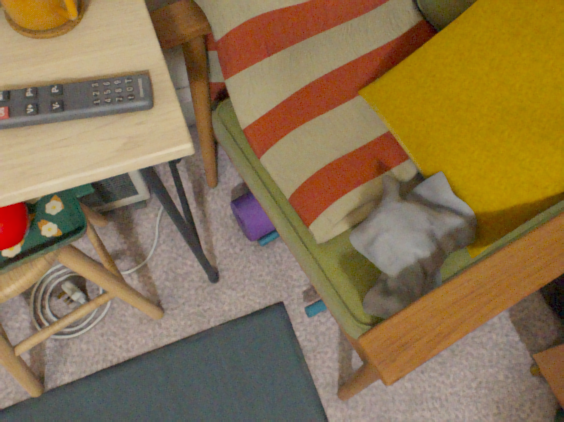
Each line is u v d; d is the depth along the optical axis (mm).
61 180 577
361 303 862
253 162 973
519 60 803
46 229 836
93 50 650
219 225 1335
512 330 1243
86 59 644
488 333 1238
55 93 599
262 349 1207
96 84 608
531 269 709
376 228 793
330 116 978
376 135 963
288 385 1176
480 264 708
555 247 725
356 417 1156
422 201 877
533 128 794
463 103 838
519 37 805
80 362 1192
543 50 790
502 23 820
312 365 1198
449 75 852
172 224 1334
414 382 1189
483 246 874
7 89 623
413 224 784
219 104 1027
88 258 947
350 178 925
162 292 1261
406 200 884
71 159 587
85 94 603
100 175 591
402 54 1037
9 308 1240
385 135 964
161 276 1277
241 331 1223
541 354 1054
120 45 654
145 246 1308
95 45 653
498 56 817
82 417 1144
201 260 1113
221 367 1189
